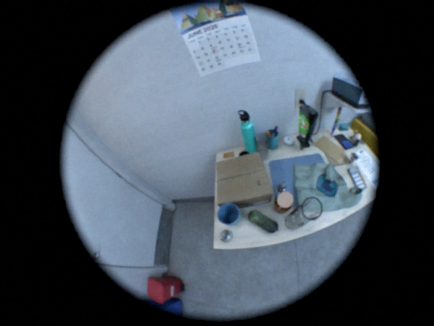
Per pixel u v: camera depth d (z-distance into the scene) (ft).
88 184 1.556
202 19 0.646
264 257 2.620
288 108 1.704
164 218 4.283
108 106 1.455
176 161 2.921
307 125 1.262
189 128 2.141
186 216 4.705
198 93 1.600
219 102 1.735
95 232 1.297
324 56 0.739
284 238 1.039
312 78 1.137
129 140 2.279
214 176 3.447
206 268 2.868
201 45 0.976
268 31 0.730
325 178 1.220
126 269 1.519
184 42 0.914
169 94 1.564
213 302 1.770
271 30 0.707
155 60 1.056
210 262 3.019
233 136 2.298
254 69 1.255
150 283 1.735
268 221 1.150
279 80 1.330
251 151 2.096
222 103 1.749
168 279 2.308
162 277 2.336
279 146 2.035
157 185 4.108
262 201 1.387
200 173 3.333
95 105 1.315
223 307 1.564
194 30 0.776
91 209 1.448
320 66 0.911
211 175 3.406
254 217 1.246
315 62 0.894
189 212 4.807
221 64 1.224
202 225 4.201
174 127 2.105
